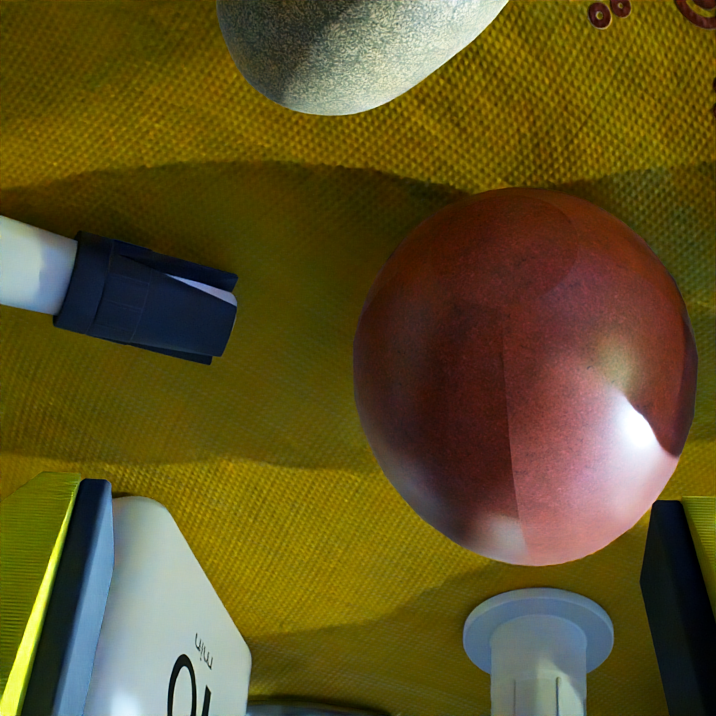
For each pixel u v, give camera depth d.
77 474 0.107
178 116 0.291
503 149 0.292
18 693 0.086
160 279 0.301
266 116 0.290
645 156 0.291
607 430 0.261
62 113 0.292
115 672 0.327
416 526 0.366
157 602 0.346
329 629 0.395
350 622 0.392
